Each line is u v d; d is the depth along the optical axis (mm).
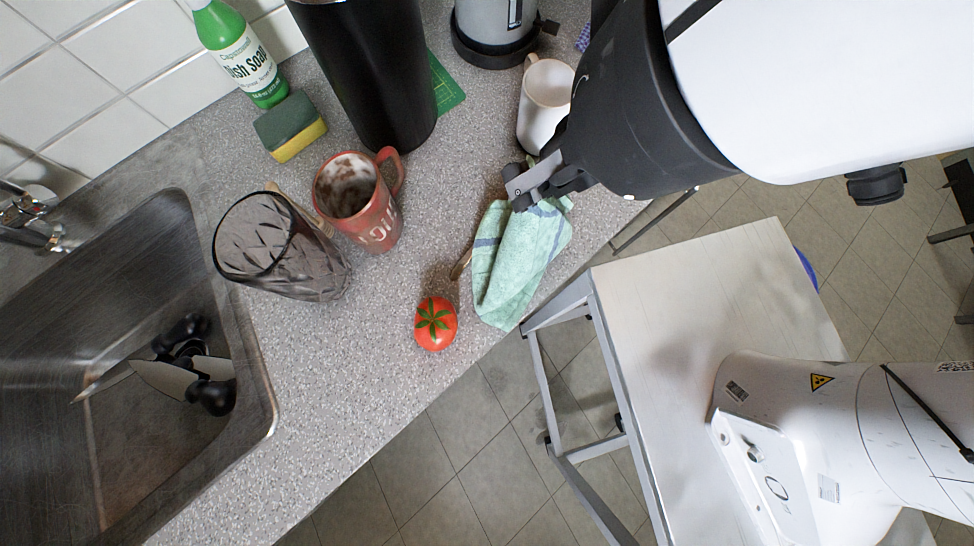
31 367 399
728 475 321
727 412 321
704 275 396
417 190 380
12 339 366
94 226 366
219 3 318
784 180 65
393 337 321
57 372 429
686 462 326
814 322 374
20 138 312
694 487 318
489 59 429
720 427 328
